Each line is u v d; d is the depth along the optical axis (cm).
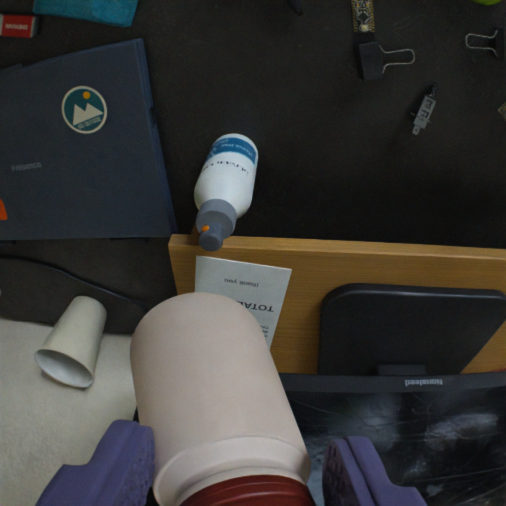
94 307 49.8
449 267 30.9
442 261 30.5
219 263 32.3
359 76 29.0
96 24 27.4
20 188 36.9
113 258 45.6
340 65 29.2
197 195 28.7
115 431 8.2
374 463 7.7
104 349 55.2
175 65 30.2
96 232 40.3
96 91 29.7
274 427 9.7
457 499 22.4
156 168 34.8
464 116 30.6
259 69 30.1
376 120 32.2
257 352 13.4
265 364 13.0
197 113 33.1
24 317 56.3
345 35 27.4
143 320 15.6
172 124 34.0
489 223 38.0
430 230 39.5
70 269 47.6
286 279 33.0
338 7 25.8
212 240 25.0
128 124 31.9
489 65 26.8
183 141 35.1
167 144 35.4
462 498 22.4
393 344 36.2
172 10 26.8
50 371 46.1
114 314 52.8
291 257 31.5
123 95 30.1
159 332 14.0
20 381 49.3
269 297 34.6
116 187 36.4
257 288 33.9
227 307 15.6
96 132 32.5
